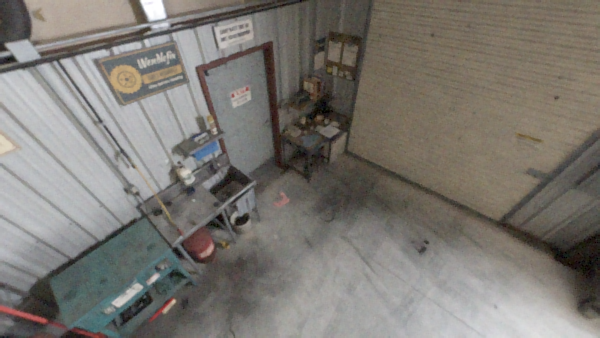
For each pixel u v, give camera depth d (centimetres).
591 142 219.0
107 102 175.9
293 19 283.7
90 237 214.3
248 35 242.0
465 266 284.5
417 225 326.6
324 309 253.7
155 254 206.1
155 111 208.2
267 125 350.1
